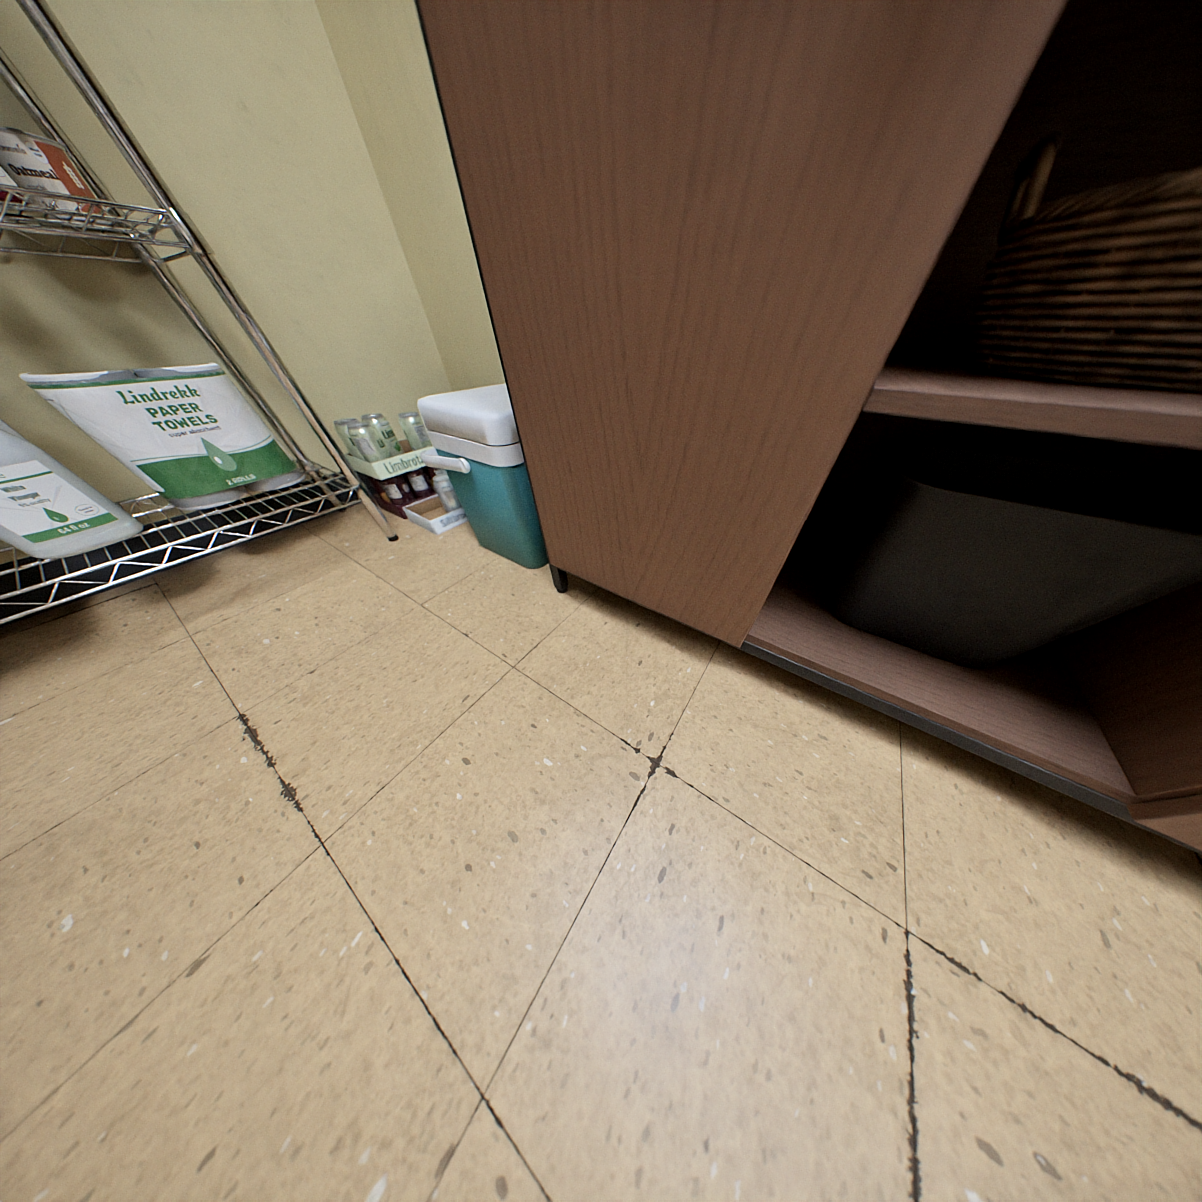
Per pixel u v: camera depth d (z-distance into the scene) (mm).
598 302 262
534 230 255
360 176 736
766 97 160
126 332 579
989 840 354
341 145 697
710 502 320
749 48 154
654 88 178
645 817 368
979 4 122
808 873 332
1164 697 299
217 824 360
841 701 483
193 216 589
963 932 301
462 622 602
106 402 484
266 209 650
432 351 993
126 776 397
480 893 319
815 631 439
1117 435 178
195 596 653
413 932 298
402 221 792
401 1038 254
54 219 451
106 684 496
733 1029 259
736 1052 250
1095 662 369
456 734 440
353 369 856
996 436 463
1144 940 298
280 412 776
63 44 334
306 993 271
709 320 229
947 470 391
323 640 567
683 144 185
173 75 528
